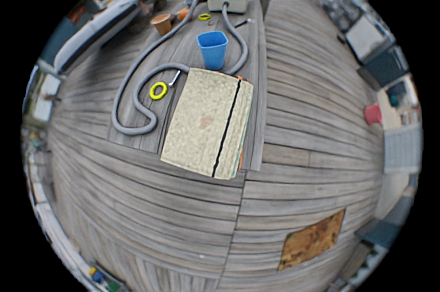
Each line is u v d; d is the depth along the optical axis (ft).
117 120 0.957
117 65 3.395
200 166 0.845
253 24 1.138
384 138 3.016
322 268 2.197
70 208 2.467
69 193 2.612
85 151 2.928
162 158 0.850
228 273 2.436
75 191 2.663
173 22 1.158
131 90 1.006
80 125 3.068
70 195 2.602
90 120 3.089
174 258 2.518
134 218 2.684
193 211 2.768
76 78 3.555
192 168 0.846
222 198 2.816
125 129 0.896
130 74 0.998
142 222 2.677
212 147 0.859
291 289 2.071
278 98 3.143
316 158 2.929
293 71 3.284
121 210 2.701
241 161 0.922
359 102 3.232
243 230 2.715
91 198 2.687
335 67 3.431
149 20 3.840
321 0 3.754
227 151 0.855
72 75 3.628
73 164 2.837
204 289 2.259
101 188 2.771
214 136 0.868
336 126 3.059
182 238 2.644
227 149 0.857
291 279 2.244
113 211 2.677
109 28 1.813
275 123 3.052
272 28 3.612
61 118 3.162
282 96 3.162
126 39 3.650
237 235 2.671
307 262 2.377
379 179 2.712
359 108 3.218
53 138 2.996
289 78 3.241
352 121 3.096
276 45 3.445
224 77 0.891
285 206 2.768
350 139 3.005
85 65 3.617
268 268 2.443
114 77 3.308
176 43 1.082
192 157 0.850
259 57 1.048
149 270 2.341
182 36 1.099
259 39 1.091
